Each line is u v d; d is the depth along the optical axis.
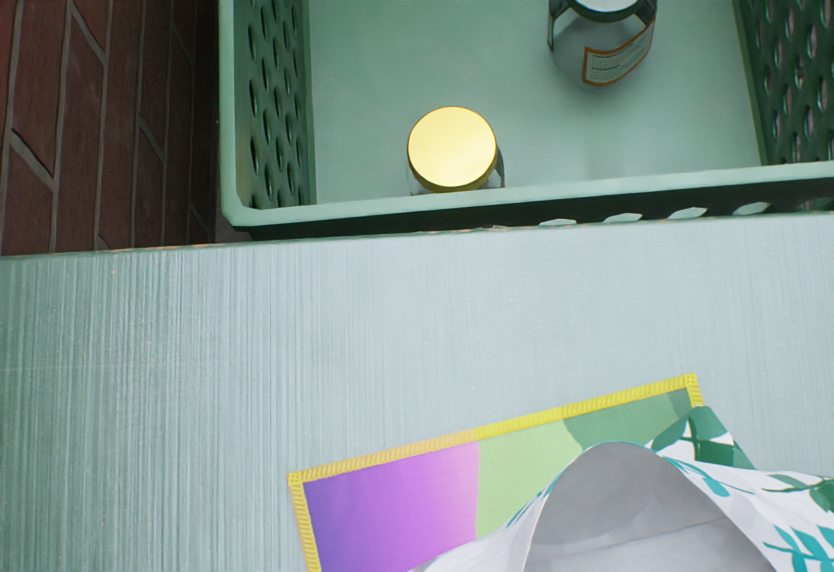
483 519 0.433
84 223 0.766
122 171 0.851
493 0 1.145
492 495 0.435
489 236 0.465
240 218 0.781
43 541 0.445
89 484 0.449
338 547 0.434
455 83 1.123
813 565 0.367
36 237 0.682
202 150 1.093
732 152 1.084
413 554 0.432
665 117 1.098
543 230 0.464
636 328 0.450
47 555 0.443
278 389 0.454
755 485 0.393
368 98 1.125
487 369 0.450
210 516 0.443
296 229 0.804
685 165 1.084
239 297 0.466
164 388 0.458
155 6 0.954
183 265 0.471
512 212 0.799
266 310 0.463
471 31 1.137
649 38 1.068
